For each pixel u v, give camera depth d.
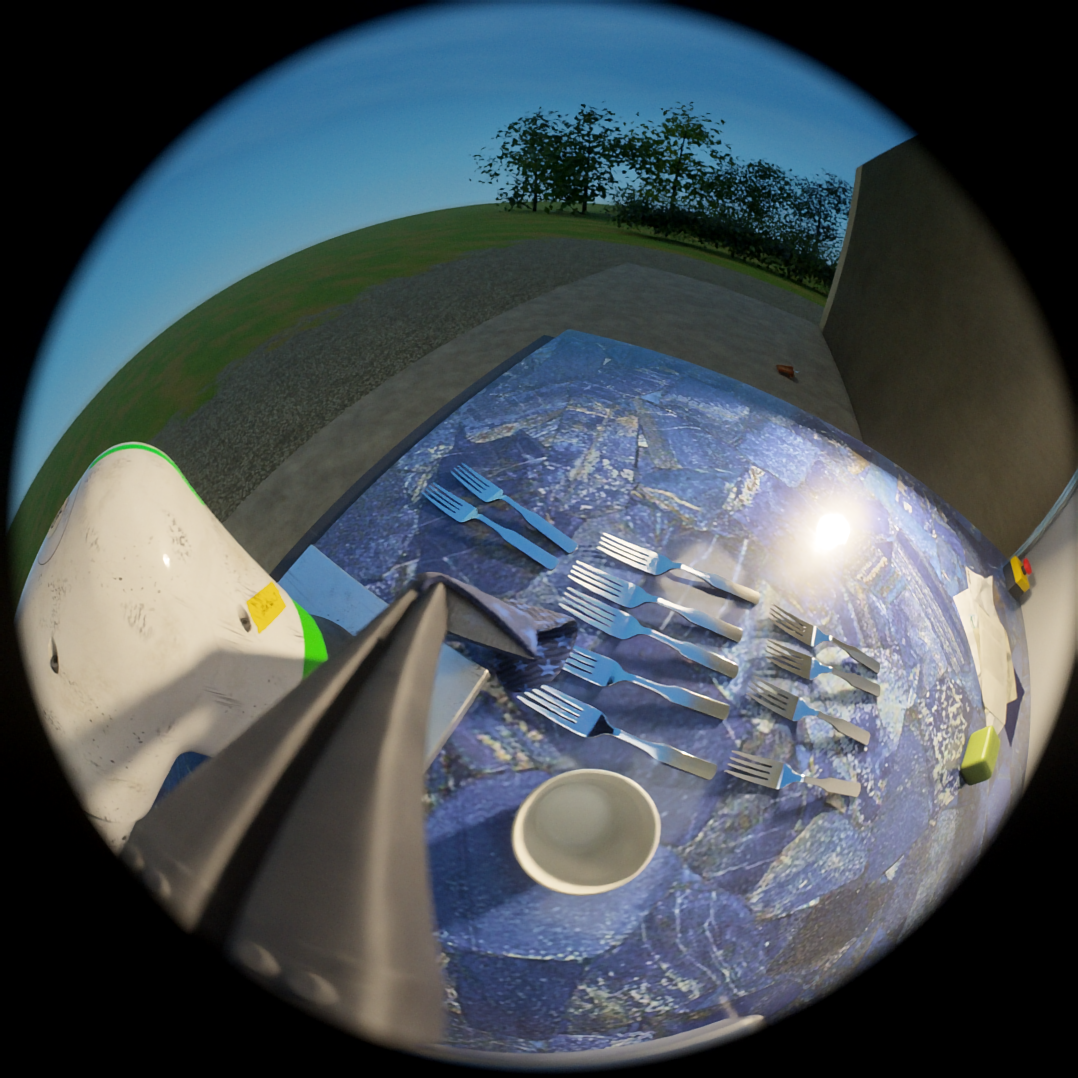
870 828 0.152
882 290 1.478
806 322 3.517
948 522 0.387
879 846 0.133
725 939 0.119
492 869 0.181
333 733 0.055
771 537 0.366
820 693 0.254
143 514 0.071
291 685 0.154
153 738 0.062
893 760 0.190
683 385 0.556
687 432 0.475
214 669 0.099
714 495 0.403
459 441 0.456
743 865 0.168
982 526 0.548
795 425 0.509
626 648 0.295
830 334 2.916
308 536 0.367
